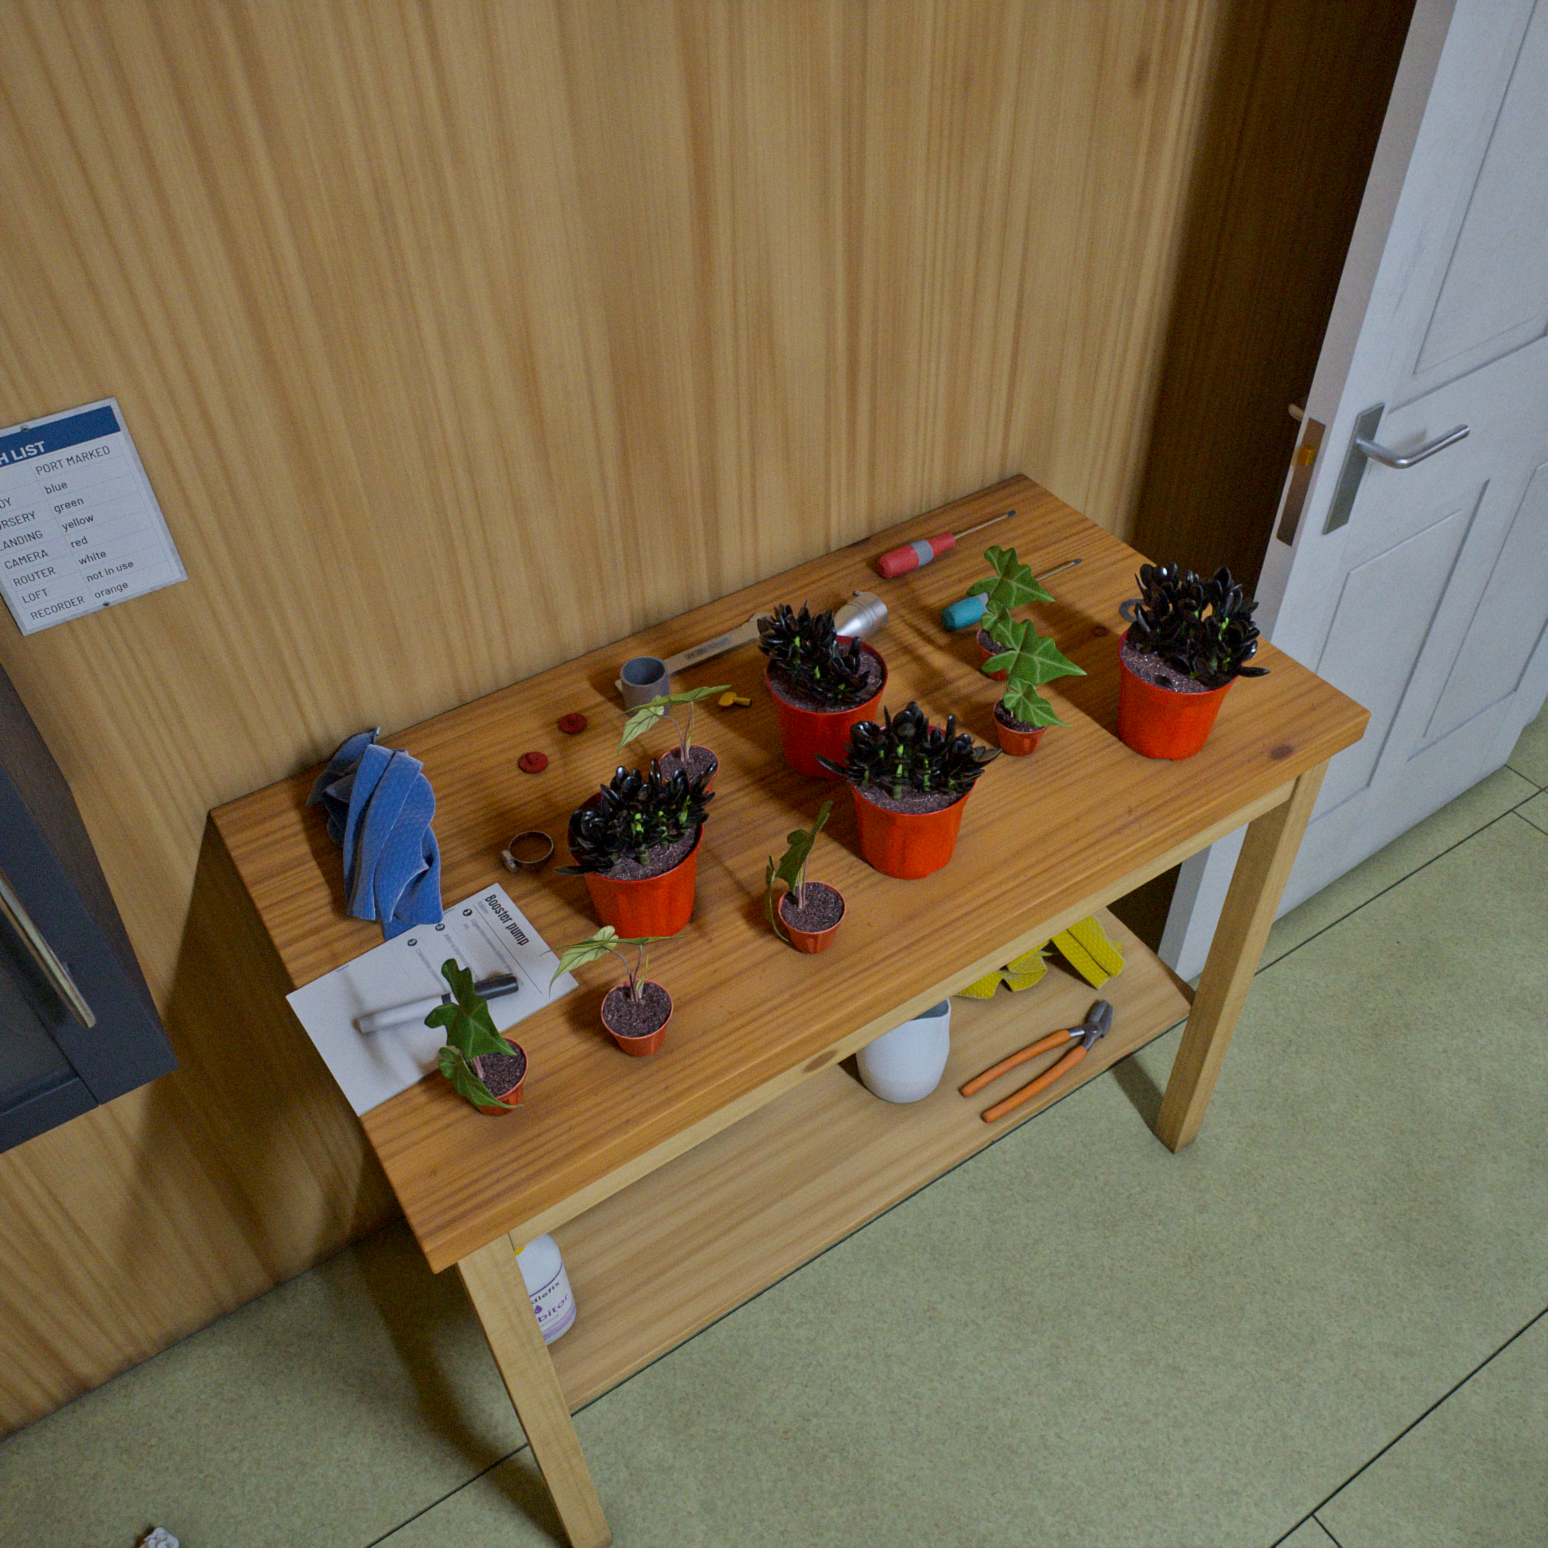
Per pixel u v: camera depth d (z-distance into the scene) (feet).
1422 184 4.356
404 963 4.034
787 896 4.000
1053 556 5.392
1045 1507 5.533
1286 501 5.210
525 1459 5.720
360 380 3.958
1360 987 7.289
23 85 3.109
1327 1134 6.680
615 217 4.102
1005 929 4.132
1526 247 4.977
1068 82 4.751
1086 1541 5.442
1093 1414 5.782
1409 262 4.570
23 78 3.101
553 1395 4.395
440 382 4.100
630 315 4.327
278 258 3.634
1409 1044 7.030
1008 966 5.965
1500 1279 6.147
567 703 4.854
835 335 4.833
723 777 4.567
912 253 4.810
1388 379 4.928
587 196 4.013
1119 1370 5.908
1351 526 5.420
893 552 5.288
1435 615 6.447
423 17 3.487
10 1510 5.642
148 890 4.594
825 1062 4.135
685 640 5.086
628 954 4.051
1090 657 4.951
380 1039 3.848
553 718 4.800
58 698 4.016
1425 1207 6.399
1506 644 7.227
